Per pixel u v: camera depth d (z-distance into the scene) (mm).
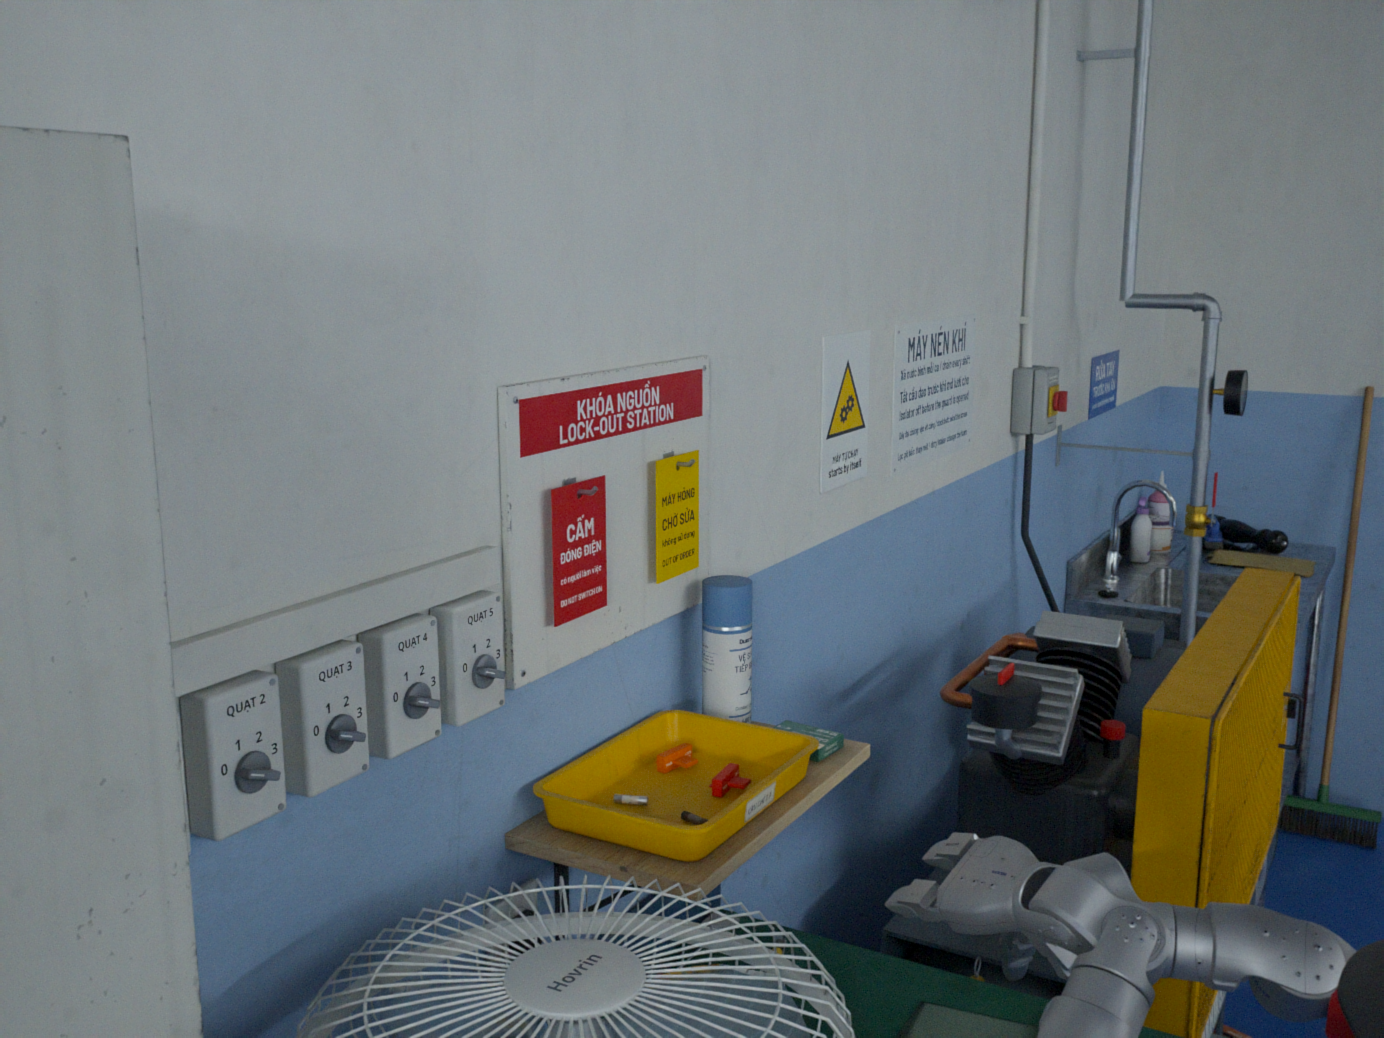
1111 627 2210
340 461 1180
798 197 1906
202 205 1026
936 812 2739
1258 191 4041
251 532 1101
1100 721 2169
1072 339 3285
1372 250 3918
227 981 1128
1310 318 4032
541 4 1358
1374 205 3895
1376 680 4119
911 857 2632
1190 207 4144
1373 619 4093
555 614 1443
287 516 1133
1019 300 2873
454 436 1310
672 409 1640
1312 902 3651
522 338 1387
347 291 1166
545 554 1441
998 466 2865
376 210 1187
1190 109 4095
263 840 1147
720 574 1819
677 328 1655
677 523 1650
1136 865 1844
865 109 2076
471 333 1316
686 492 1661
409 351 1242
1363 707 4152
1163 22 3788
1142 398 4062
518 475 1386
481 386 1338
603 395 1506
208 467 1056
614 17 1471
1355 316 3971
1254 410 4156
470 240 1301
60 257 654
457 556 1320
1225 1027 3049
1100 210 3392
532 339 1402
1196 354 4212
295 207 1106
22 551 653
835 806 2262
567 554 1451
